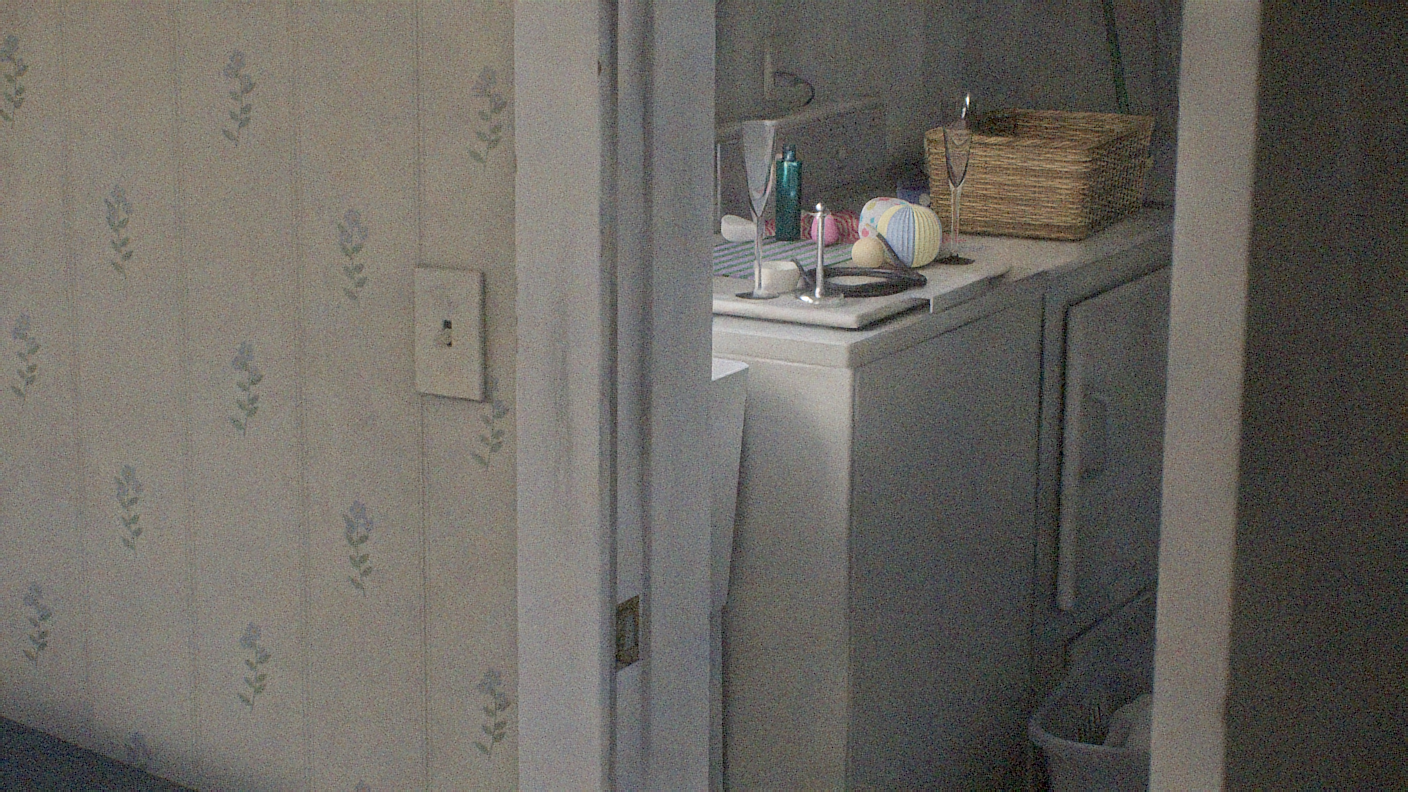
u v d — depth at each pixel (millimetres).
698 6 2445
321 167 2506
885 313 4029
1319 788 1399
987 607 4411
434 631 2540
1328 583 1375
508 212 2418
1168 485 1239
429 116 2440
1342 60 1274
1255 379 1225
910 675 4180
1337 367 1350
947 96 5841
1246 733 1271
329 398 2549
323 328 2538
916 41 5680
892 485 4048
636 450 2437
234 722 2675
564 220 2371
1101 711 4662
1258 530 1252
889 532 4057
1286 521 1283
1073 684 4511
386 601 2560
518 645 2475
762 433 3981
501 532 2484
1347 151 1326
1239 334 1210
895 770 4171
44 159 2661
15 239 2698
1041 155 4709
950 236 4772
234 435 2611
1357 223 1342
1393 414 1426
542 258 2388
